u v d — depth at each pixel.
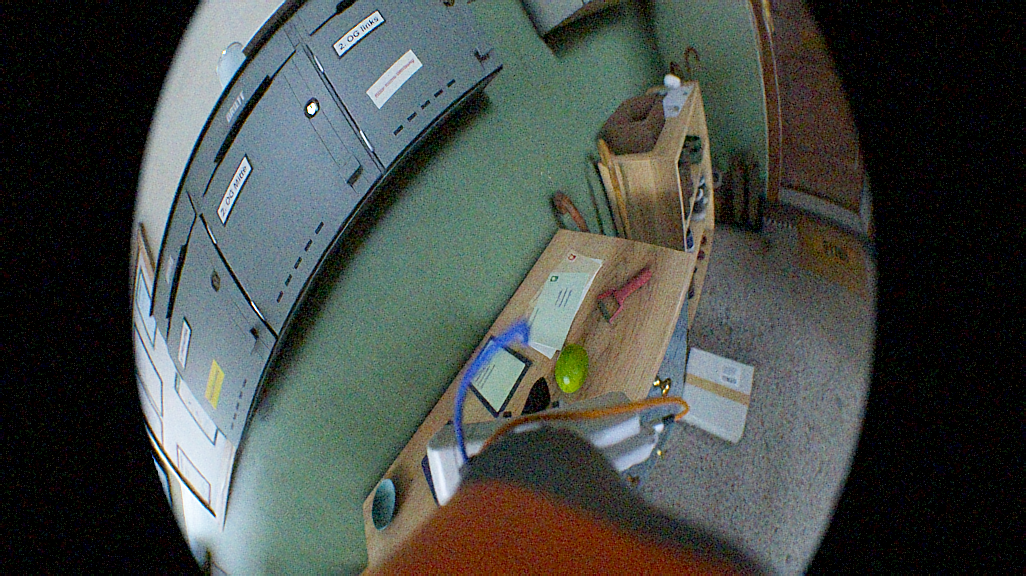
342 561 0.456
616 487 0.053
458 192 0.517
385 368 0.492
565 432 0.106
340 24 0.208
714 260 0.973
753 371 0.520
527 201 0.621
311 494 0.395
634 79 0.821
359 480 0.482
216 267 0.160
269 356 0.246
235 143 0.150
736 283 0.808
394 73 0.285
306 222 0.259
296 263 0.259
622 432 0.145
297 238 0.254
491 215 0.572
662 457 0.580
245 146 0.166
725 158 0.979
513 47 0.507
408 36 0.278
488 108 0.512
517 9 0.483
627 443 0.142
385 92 0.286
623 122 0.709
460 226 0.535
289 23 0.154
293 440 0.366
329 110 0.244
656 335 0.322
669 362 0.389
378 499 0.446
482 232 0.568
